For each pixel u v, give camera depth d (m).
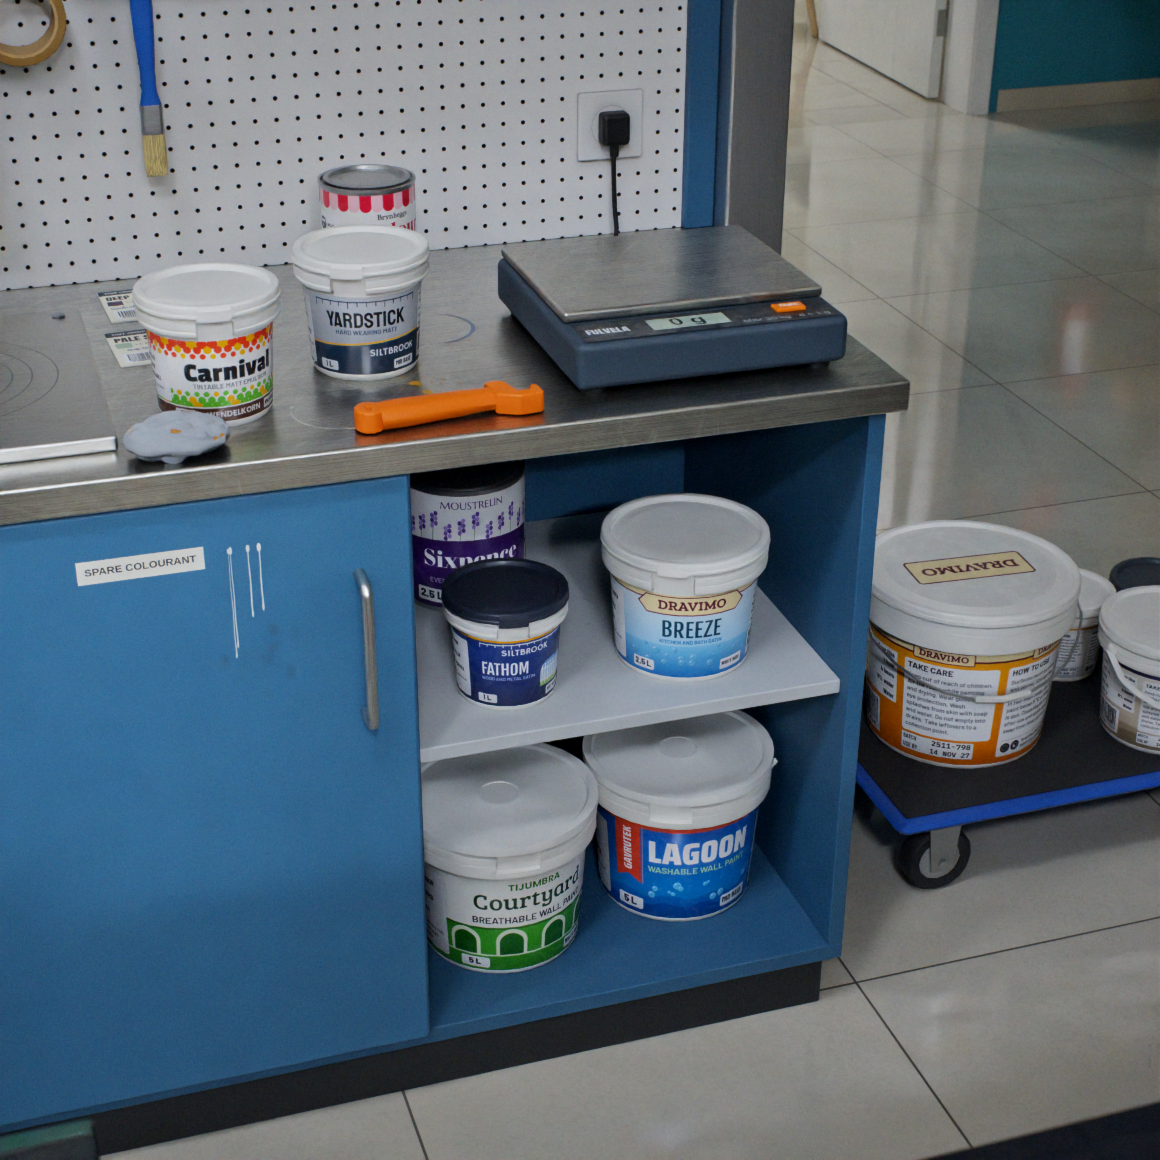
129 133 2.239
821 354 2.046
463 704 2.191
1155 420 4.179
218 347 1.867
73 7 2.160
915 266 5.096
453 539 2.337
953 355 4.519
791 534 2.325
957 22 6.494
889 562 2.678
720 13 2.386
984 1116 2.293
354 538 1.927
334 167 2.331
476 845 2.235
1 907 1.985
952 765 2.670
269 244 2.348
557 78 2.369
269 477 1.857
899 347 4.563
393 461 1.890
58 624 1.868
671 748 2.427
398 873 2.122
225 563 1.895
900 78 6.876
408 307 2.010
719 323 2.011
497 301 2.249
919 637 2.576
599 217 2.466
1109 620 2.691
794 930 2.423
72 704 1.910
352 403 1.972
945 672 2.596
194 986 2.103
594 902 2.471
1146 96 6.704
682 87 2.425
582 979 2.336
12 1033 2.057
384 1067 2.299
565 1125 2.275
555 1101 2.311
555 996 2.308
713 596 2.180
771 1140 2.255
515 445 1.924
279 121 2.287
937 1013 2.456
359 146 2.330
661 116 2.433
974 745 2.649
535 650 2.147
